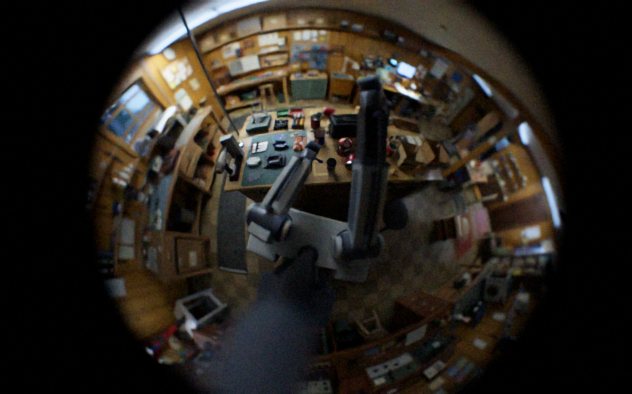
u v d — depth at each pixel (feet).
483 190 6.912
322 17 2.405
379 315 3.991
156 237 1.597
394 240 5.394
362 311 4.089
